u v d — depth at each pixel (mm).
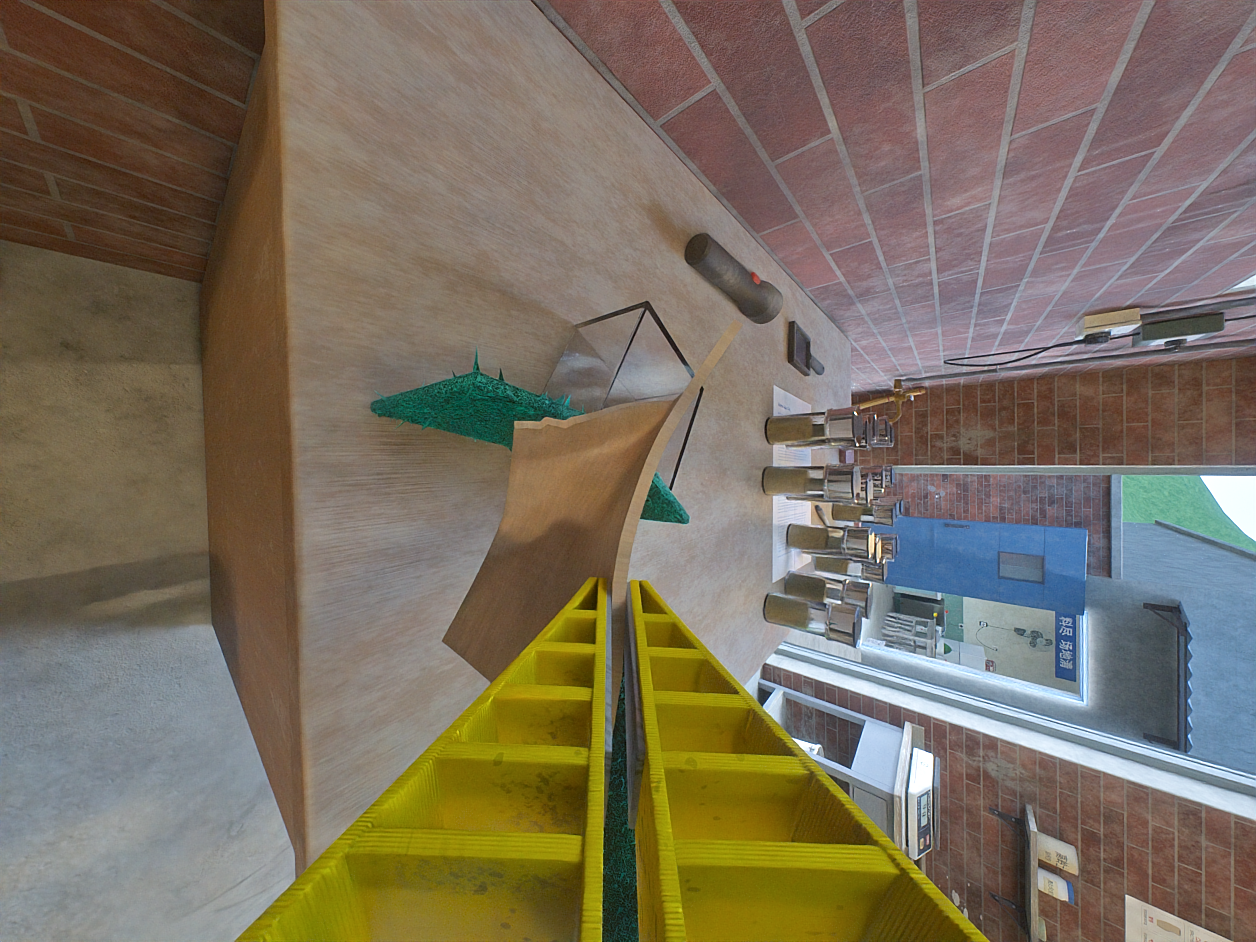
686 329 400
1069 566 4093
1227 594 3572
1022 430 1809
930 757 1925
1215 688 3626
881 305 835
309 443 164
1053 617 7285
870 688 2296
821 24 283
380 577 184
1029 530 4240
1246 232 576
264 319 293
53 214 475
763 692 2623
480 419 168
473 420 173
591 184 295
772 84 328
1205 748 3669
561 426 148
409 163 195
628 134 330
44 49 288
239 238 361
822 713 2391
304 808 163
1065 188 469
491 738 59
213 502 592
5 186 426
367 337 181
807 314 743
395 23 191
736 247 496
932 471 2151
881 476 671
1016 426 1821
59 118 345
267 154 270
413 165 197
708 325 437
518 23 246
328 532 169
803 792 51
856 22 282
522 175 247
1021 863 1849
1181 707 3593
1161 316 884
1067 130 382
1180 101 353
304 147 163
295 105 161
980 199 486
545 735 60
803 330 682
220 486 522
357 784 176
